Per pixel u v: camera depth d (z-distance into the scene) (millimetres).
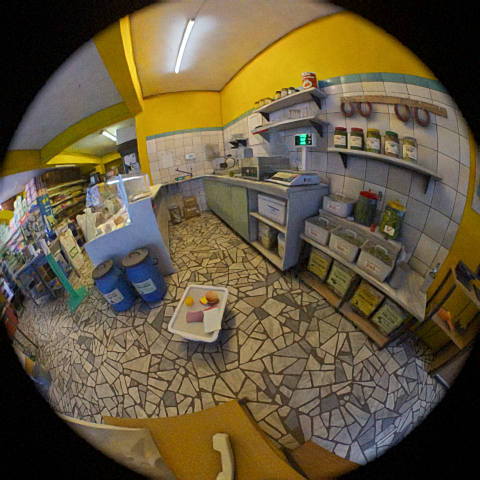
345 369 549
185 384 580
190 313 875
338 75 470
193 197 2895
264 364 719
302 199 1057
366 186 834
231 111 2100
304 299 1148
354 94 497
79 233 2075
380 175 686
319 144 1068
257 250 1824
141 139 1955
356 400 317
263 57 859
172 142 2317
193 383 595
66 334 520
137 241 1206
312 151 1176
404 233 623
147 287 1074
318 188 1099
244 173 1454
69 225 1651
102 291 840
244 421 160
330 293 1079
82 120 872
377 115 457
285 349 795
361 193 786
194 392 539
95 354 543
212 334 755
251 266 1597
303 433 244
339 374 535
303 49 456
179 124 2183
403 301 424
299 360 705
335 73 475
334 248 885
